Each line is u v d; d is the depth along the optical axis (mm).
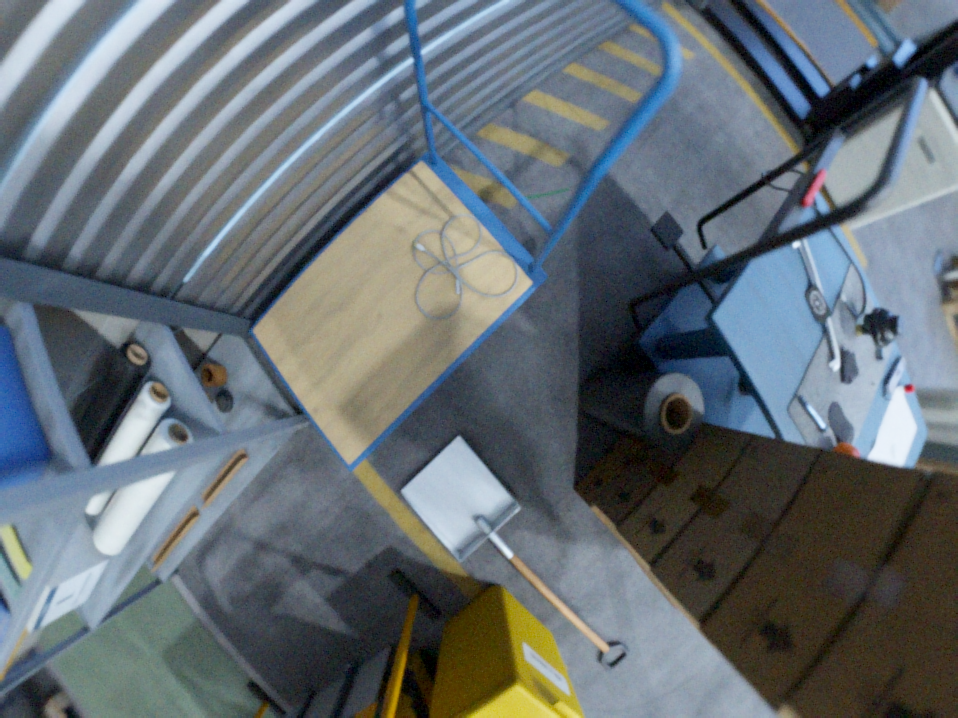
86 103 303
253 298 1075
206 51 407
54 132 287
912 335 1283
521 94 1285
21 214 306
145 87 370
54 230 374
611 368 1270
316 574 1228
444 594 1226
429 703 971
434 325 1092
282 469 1249
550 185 1304
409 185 1114
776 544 427
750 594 407
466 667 876
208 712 1173
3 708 1007
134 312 641
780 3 1346
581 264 1289
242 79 505
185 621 1204
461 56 903
